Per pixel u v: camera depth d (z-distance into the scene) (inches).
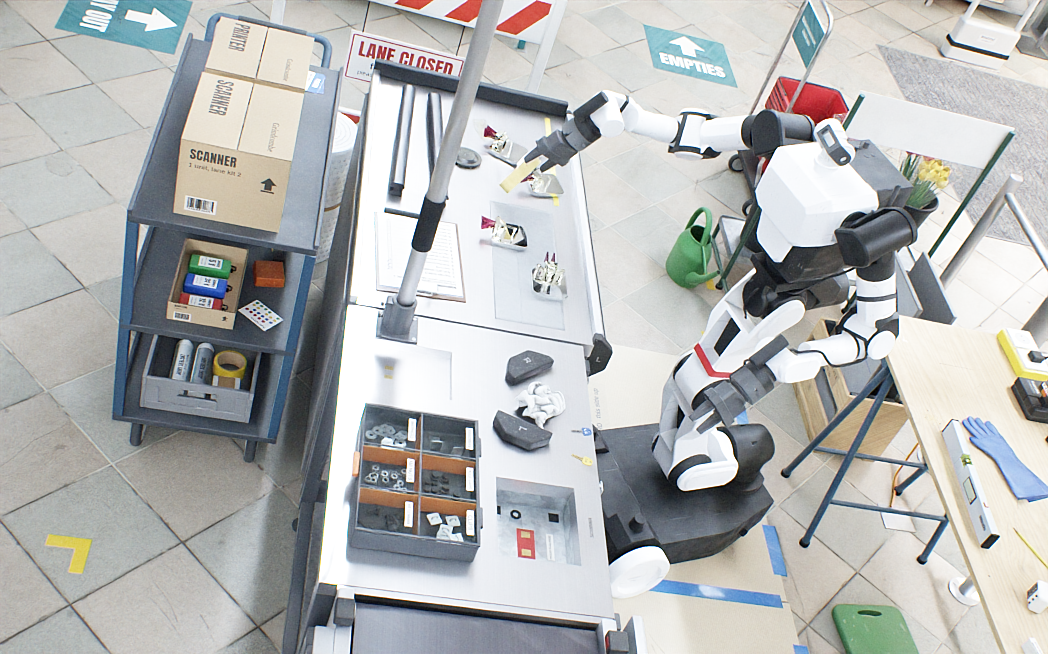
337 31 211.43
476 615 90.13
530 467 99.98
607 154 207.09
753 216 177.17
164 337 135.05
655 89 230.46
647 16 254.36
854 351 110.92
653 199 200.56
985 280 212.89
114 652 112.78
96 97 176.42
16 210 153.58
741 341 121.23
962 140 156.87
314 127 125.78
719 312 124.16
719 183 210.93
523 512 100.52
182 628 116.67
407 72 139.71
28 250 148.88
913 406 128.61
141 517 124.74
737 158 213.20
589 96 220.68
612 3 254.18
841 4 292.68
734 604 139.42
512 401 105.29
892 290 108.27
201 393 128.25
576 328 115.50
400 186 122.27
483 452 99.69
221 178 106.61
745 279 122.68
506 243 121.42
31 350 137.10
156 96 181.00
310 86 131.20
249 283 125.68
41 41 182.98
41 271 146.85
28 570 116.48
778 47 262.31
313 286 159.42
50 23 187.21
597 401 158.70
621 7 253.90
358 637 83.07
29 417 130.05
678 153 123.29
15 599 113.84
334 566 86.91
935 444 124.79
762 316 121.37
